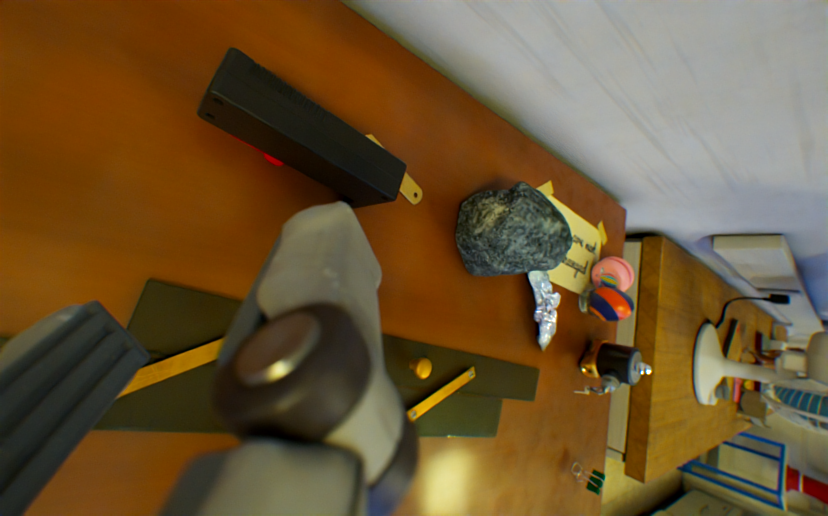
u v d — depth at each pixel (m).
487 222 0.293
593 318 0.504
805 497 3.016
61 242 0.165
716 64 0.274
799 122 0.322
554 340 0.438
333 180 0.215
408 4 0.271
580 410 0.477
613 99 0.339
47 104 0.162
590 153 0.452
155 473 0.186
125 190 0.180
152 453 0.185
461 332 0.334
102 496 0.172
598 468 0.508
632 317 0.710
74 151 0.168
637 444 0.651
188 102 0.199
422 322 0.304
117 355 0.064
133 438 0.180
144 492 0.182
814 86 0.277
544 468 0.419
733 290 1.127
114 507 0.174
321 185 0.248
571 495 0.459
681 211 0.592
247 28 0.219
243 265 0.216
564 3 0.246
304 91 0.242
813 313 1.244
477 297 0.349
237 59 0.161
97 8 0.174
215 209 0.206
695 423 0.830
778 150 0.371
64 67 0.166
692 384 0.817
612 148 0.430
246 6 0.219
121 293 0.179
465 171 0.342
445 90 0.327
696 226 0.652
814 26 0.227
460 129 0.338
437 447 0.312
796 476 2.764
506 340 0.377
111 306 0.176
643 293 0.705
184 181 0.197
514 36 0.284
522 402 0.393
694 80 0.295
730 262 0.745
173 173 0.194
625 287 0.465
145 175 0.186
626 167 0.472
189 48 0.199
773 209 0.518
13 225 0.155
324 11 0.252
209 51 0.206
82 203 0.170
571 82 0.326
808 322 1.523
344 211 0.057
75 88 0.169
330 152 0.189
